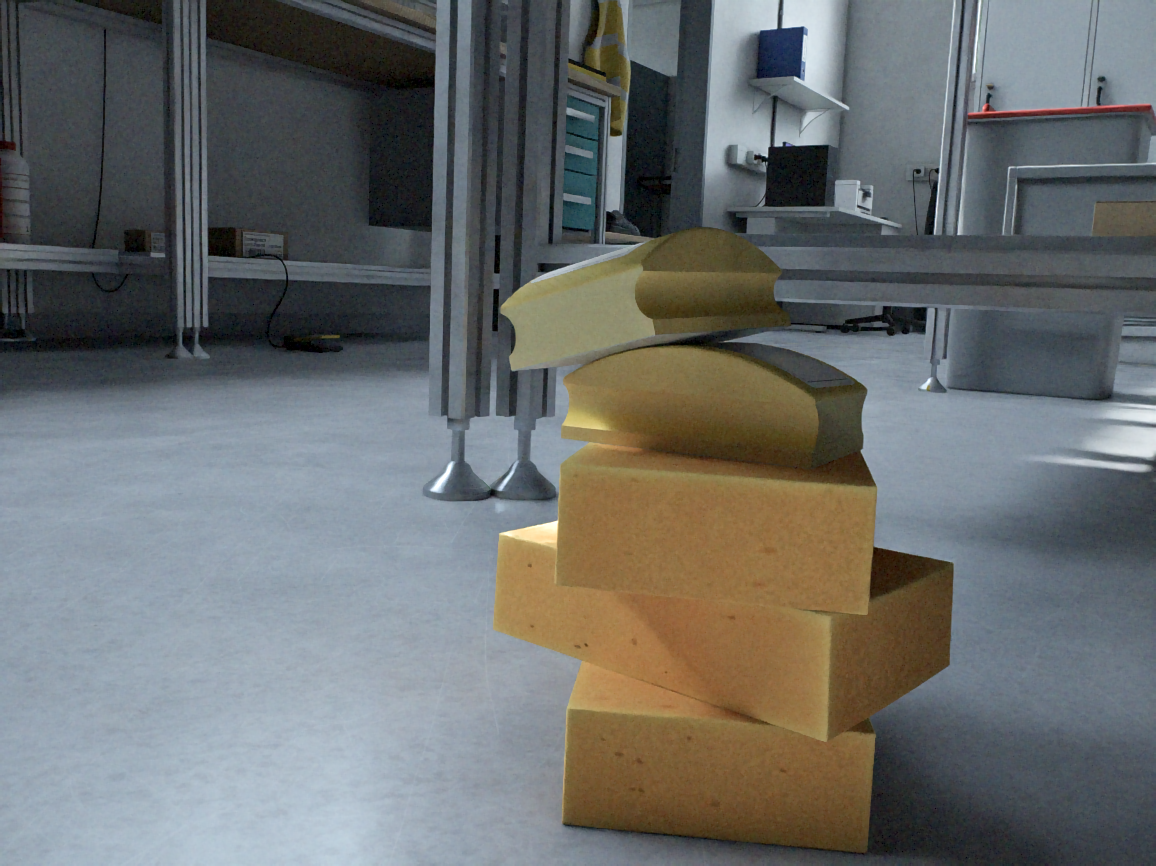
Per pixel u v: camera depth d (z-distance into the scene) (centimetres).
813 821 35.0
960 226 229.6
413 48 309.0
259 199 337.1
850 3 796.1
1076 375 221.1
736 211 639.3
